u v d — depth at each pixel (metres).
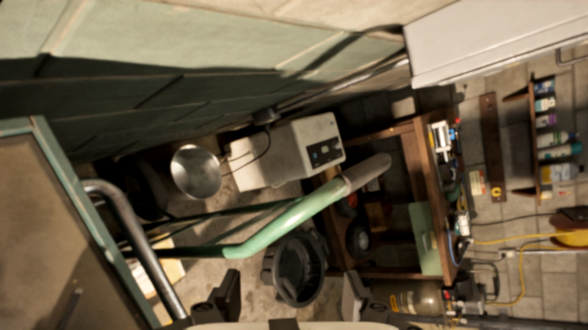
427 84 0.643
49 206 0.305
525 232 2.044
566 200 1.847
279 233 0.407
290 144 1.342
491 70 0.677
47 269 0.302
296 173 1.396
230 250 0.477
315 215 2.215
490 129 1.867
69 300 0.315
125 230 0.419
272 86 0.810
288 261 1.966
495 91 1.787
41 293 0.297
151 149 1.313
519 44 0.525
